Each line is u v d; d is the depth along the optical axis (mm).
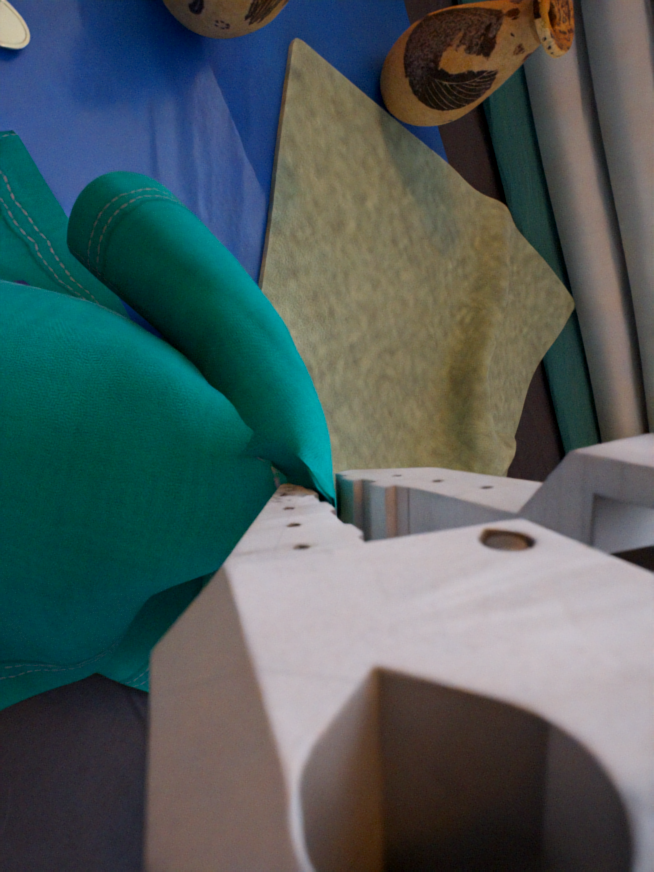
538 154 418
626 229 408
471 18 261
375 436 318
